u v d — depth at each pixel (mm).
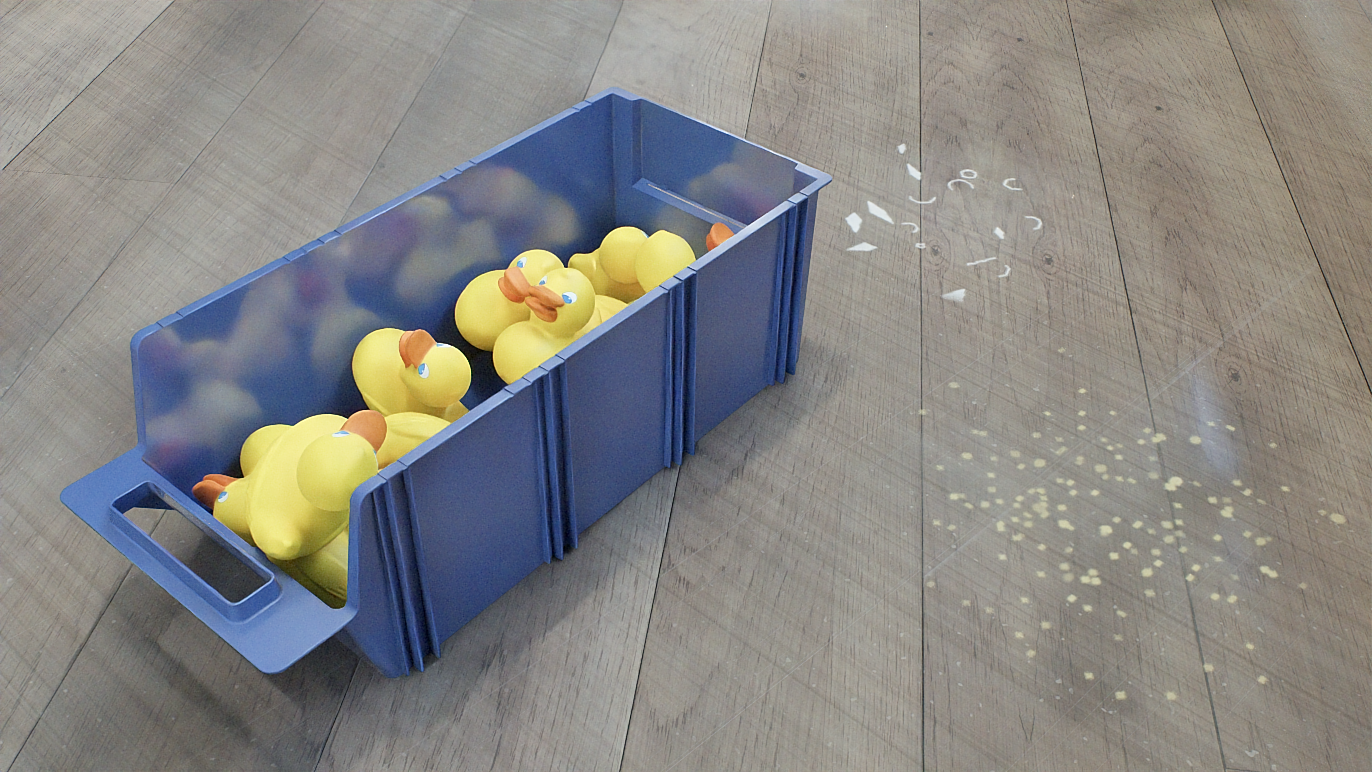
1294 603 870
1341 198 1251
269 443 874
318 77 1417
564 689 810
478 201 981
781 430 993
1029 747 782
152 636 839
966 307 1114
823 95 1398
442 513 774
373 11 1543
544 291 904
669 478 953
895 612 860
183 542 901
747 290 939
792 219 938
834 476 956
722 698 806
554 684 813
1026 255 1174
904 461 969
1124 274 1154
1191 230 1208
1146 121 1363
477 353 1050
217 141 1311
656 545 902
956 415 1009
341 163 1281
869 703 805
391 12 1542
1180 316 1108
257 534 758
